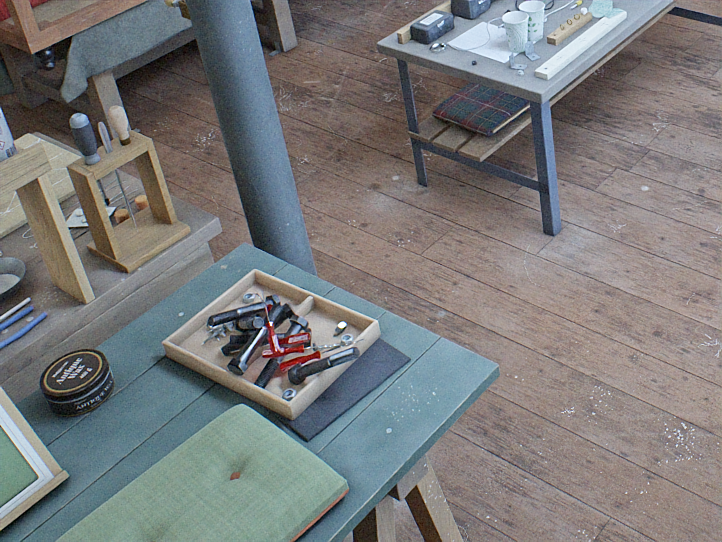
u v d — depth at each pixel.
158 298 2.038
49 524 1.553
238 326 1.850
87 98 3.954
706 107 3.932
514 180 3.308
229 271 2.031
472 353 1.805
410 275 3.202
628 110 3.945
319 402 1.721
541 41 3.276
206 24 1.921
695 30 4.463
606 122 3.881
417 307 3.077
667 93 4.034
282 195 2.133
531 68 3.132
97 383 1.734
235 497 1.487
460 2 3.419
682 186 3.513
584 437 2.632
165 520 1.465
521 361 2.868
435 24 3.301
